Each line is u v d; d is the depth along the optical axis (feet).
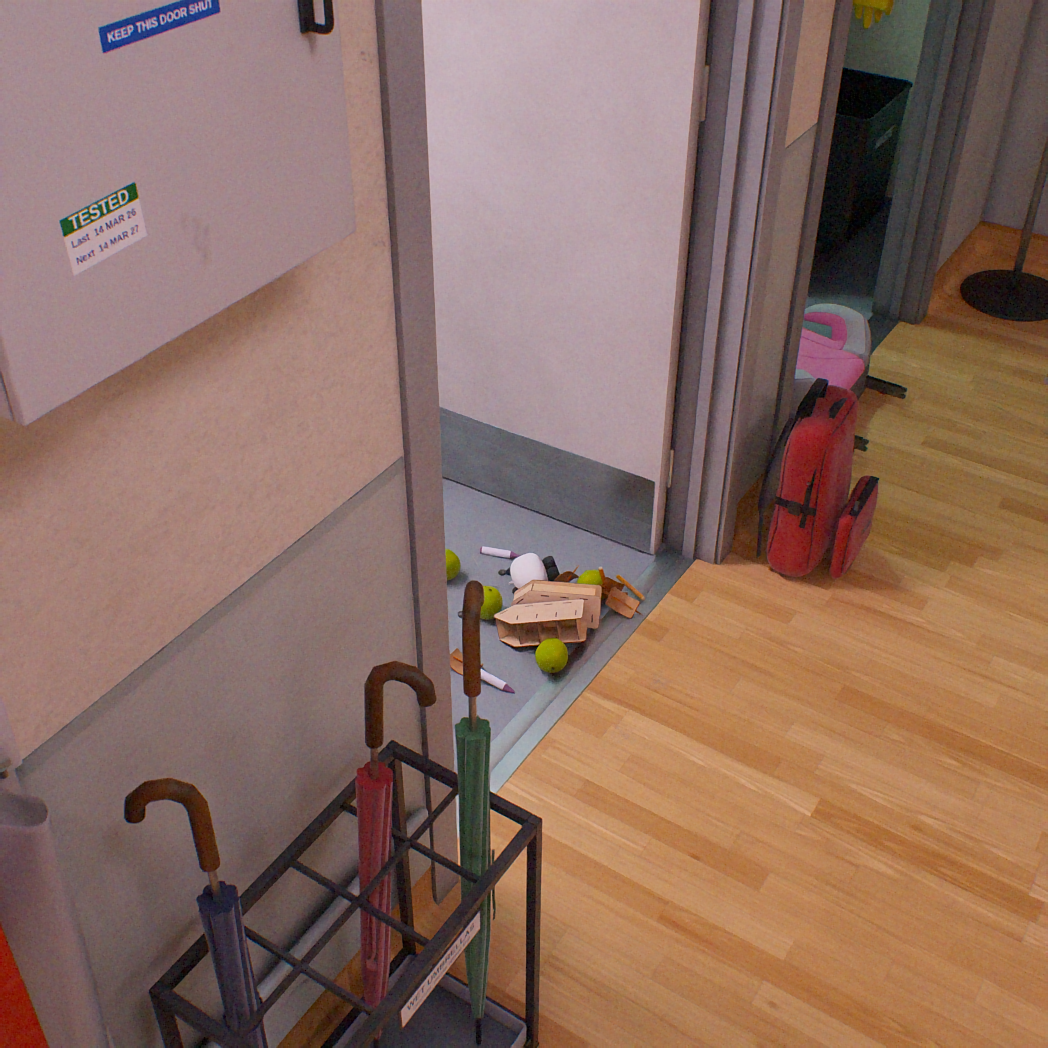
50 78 2.997
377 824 5.301
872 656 8.951
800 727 8.439
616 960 7.110
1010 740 8.354
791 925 7.282
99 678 4.370
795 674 8.815
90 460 3.997
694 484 9.355
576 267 8.743
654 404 9.005
